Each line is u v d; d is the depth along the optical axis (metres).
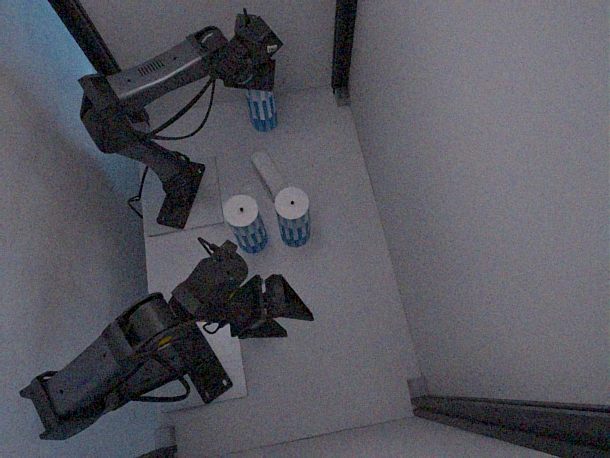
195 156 1.254
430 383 0.980
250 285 0.744
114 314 1.132
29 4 0.965
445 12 0.572
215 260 0.639
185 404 1.027
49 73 1.003
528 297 0.498
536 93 0.415
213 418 1.026
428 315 0.899
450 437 0.642
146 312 0.615
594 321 0.393
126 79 0.789
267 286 0.741
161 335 0.608
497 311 0.582
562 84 0.378
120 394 0.771
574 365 0.435
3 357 0.694
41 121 0.932
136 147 0.893
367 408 1.025
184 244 1.168
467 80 0.547
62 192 0.970
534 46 0.406
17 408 0.706
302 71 1.244
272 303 0.710
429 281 0.851
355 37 1.081
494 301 0.585
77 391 0.642
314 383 1.046
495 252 0.557
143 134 0.853
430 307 0.875
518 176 0.472
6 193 0.771
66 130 1.039
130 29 1.004
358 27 1.034
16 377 0.716
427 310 0.900
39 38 0.984
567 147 0.386
